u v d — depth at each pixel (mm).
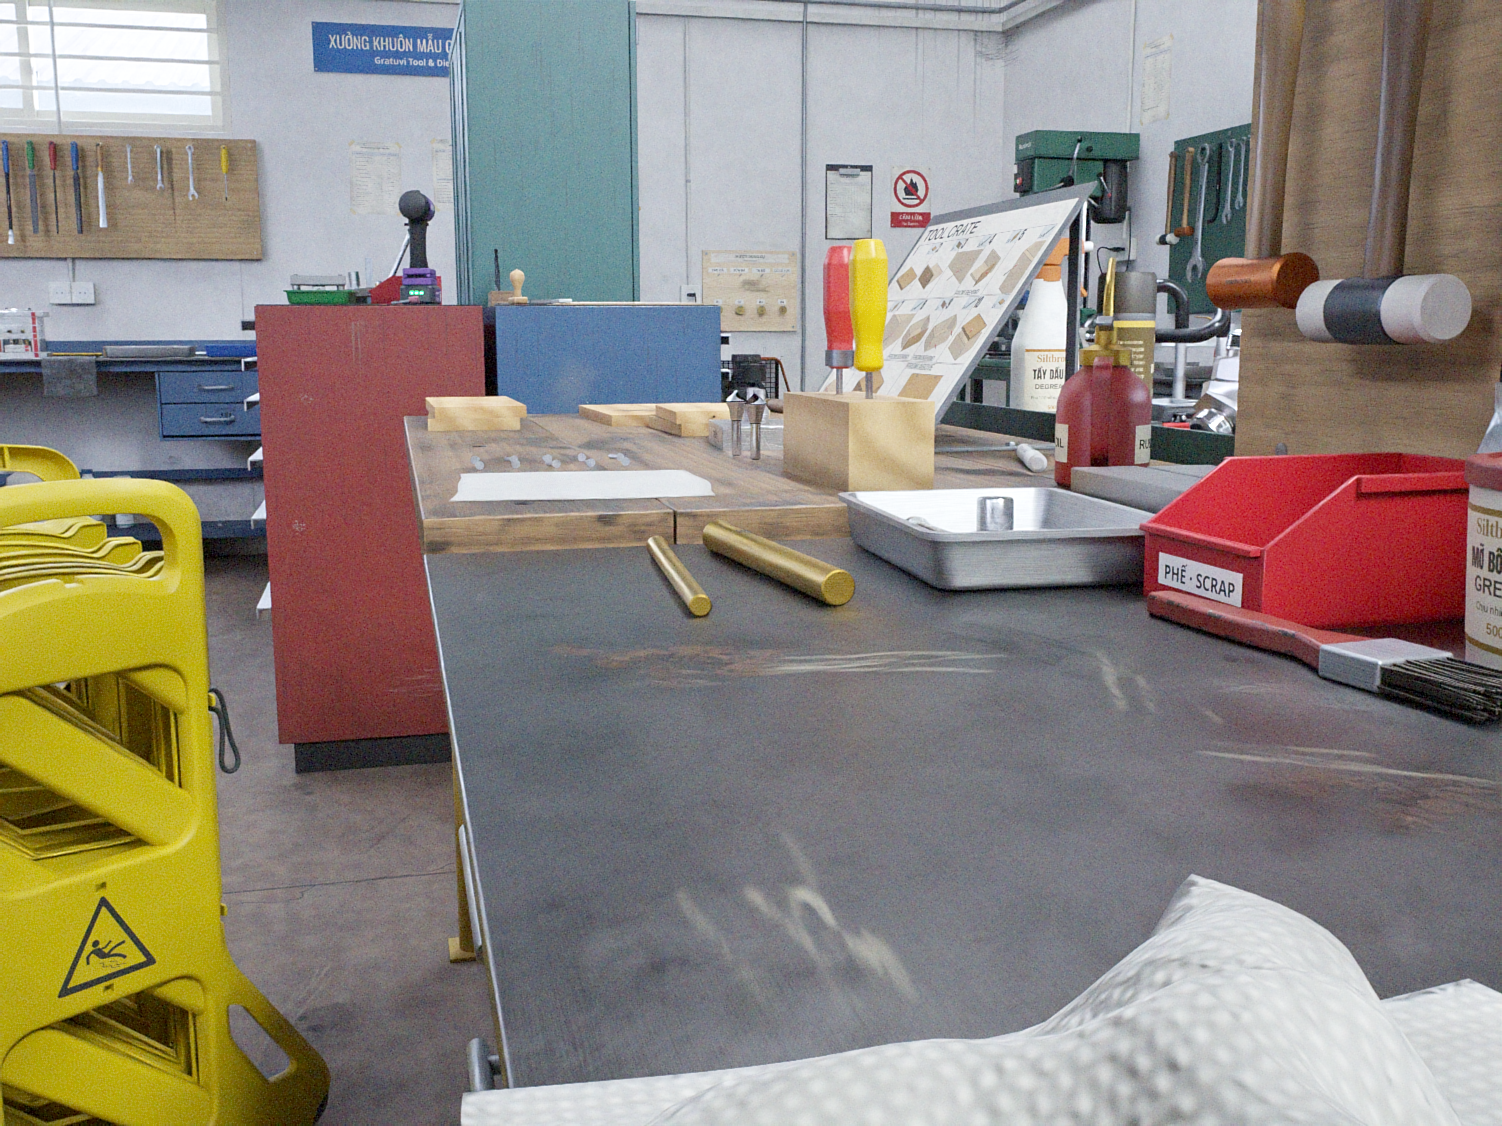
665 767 478
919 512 982
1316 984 202
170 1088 1552
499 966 329
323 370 2949
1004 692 575
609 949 338
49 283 5702
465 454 1456
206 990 1567
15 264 5694
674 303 3148
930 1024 301
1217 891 284
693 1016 304
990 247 1603
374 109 5934
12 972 1393
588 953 335
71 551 1631
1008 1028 299
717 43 6236
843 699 565
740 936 345
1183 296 2990
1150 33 5319
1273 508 794
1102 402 1086
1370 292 813
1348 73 917
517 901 366
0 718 1370
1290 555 681
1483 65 805
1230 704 556
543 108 3702
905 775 469
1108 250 5622
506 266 3740
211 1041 1577
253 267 5912
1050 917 355
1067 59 5966
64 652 1402
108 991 1479
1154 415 2237
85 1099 1476
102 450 5878
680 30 6189
